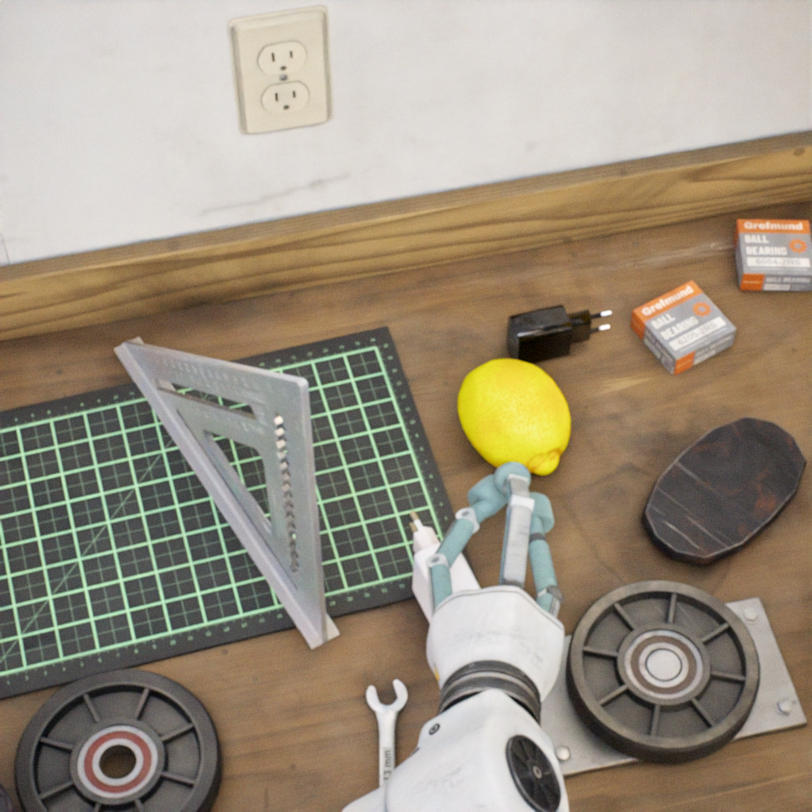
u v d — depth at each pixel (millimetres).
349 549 1285
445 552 1180
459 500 1313
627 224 1455
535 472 1293
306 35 1232
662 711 1178
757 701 1210
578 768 1182
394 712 1209
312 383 1371
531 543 1212
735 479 1303
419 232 1405
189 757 1179
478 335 1403
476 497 1225
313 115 1297
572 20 1286
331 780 1185
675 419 1356
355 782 1184
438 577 1156
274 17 1219
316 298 1424
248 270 1396
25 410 1357
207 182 1339
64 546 1287
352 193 1385
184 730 1182
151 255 1359
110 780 1164
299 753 1197
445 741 980
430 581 1156
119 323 1410
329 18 1233
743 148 1425
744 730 1197
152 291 1391
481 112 1343
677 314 1387
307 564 1175
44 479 1320
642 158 1419
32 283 1352
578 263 1445
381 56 1273
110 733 1184
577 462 1333
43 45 1195
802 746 1199
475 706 997
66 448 1336
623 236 1462
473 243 1431
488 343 1398
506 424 1277
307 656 1239
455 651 1055
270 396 1061
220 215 1372
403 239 1407
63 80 1225
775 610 1260
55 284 1358
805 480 1323
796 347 1396
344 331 1405
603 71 1337
